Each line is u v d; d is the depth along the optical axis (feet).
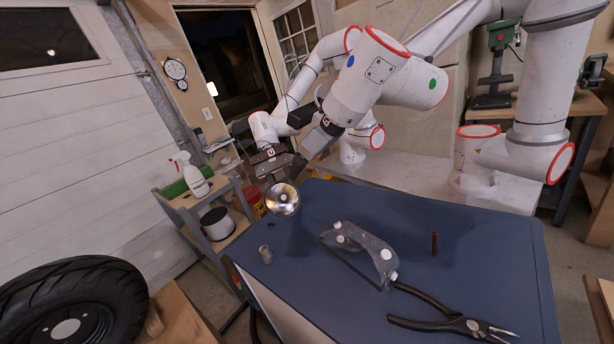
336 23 4.415
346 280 1.516
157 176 5.356
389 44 0.902
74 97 4.153
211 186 4.312
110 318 1.881
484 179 2.274
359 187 2.500
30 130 3.795
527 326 1.057
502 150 1.960
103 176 4.590
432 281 1.359
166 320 2.217
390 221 1.899
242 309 4.518
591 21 1.313
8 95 3.585
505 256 1.379
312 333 1.652
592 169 4.598
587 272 3.637
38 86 3.811
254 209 5.299
